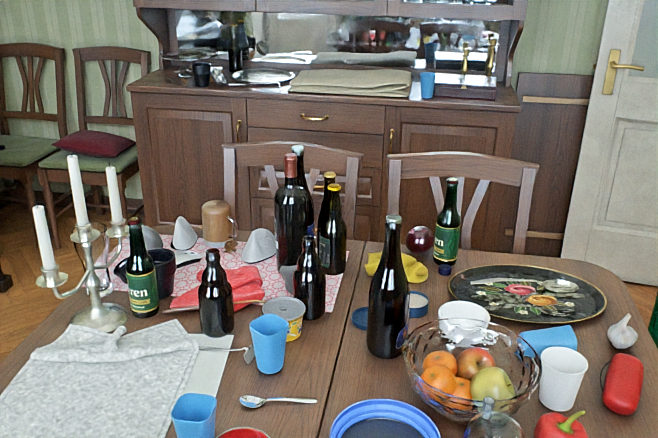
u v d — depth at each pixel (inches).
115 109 131.72
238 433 40.34
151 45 128.03
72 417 43.23
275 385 46.72
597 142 110.88
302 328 53.37
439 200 72.10
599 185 113.65
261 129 112.14
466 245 72.80
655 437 42.41
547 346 48.76
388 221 45.73
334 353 50.30
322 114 109.15
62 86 131.27
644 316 108.74
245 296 56.23
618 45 103.83
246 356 48.89
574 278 60.51
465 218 72.11
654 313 93.69
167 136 115.79
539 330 49.87
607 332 53.39
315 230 116.68
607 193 114.24
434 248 63.62
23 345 50.75
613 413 44.46
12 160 121.68
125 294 57.91
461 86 105.78
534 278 61.24
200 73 110.26
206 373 47.85
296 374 47.89
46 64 133.54
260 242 64.06
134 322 53.87
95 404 44.42
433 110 105.69
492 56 113.80
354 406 43.07
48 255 46.45
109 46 128.45
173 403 44.59
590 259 119.58
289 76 119.65
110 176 52.65
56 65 130.00
